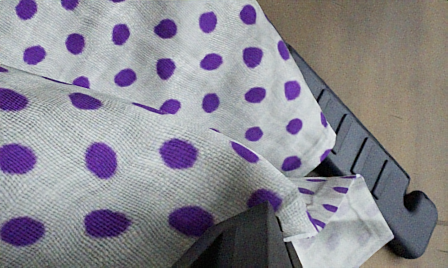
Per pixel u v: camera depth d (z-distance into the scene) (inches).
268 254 4.65
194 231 5.75
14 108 5.67
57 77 9.38
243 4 9.97
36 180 5.54
